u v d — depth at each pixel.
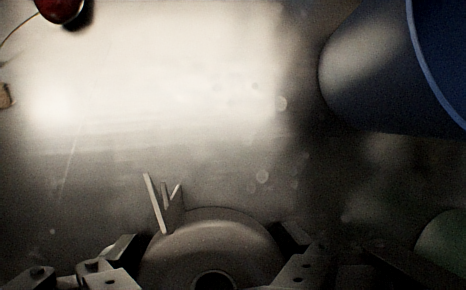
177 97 0.168
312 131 0.175
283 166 0.175
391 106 0.109
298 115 0.174
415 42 0.079
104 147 0.166
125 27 0.164
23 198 0.163
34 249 0.164
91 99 0.164
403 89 0.094
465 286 0.072
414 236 0.184
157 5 0.165
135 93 0.166
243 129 0.172
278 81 0.173
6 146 0.161
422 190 0.183
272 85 0.172
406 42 0.082
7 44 0.158
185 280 0.135
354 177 0.179
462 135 0.088
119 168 0.167
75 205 0.166
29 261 0.164
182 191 0.170
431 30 0.148
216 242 0.127
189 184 0.171
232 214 0.142
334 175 0.177
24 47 0.159
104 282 0.084
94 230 0.167
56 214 0.165
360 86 0.123
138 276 0.125
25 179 0.162
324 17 0.173
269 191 0.174
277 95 0.173
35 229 0.164
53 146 0.163
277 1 0.171
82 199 0.166
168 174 0.169
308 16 0.173
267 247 0.129
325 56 0.159
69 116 0.163
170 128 0.169
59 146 0.164
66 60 0.162
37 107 0.162
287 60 0.173
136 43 0.165
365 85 0.118
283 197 0.175
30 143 0.162
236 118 0.171
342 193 0.178
